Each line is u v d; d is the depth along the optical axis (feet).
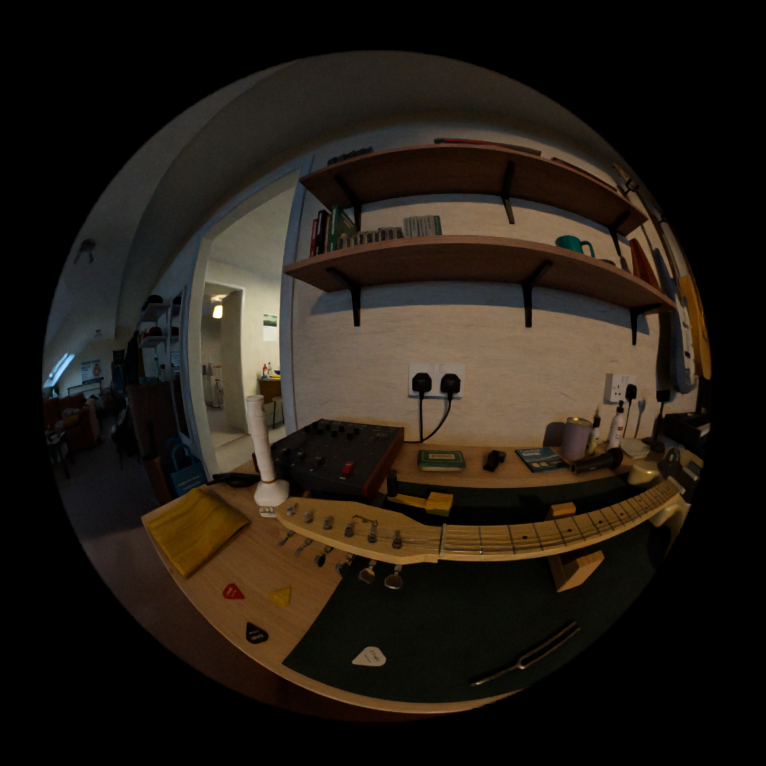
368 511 0.710
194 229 3.060
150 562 0.979
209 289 8.164
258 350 8.705
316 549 0.652
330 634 0.275
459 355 1.713
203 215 2.884
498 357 1.602
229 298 7.987
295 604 0.374
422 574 0.525
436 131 1.185
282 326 2.205
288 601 0.378
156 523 0.436
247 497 0.919
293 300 2.169
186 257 3.203
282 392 2.340
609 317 1.084
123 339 8.208
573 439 1.069
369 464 1.116
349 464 1.038
